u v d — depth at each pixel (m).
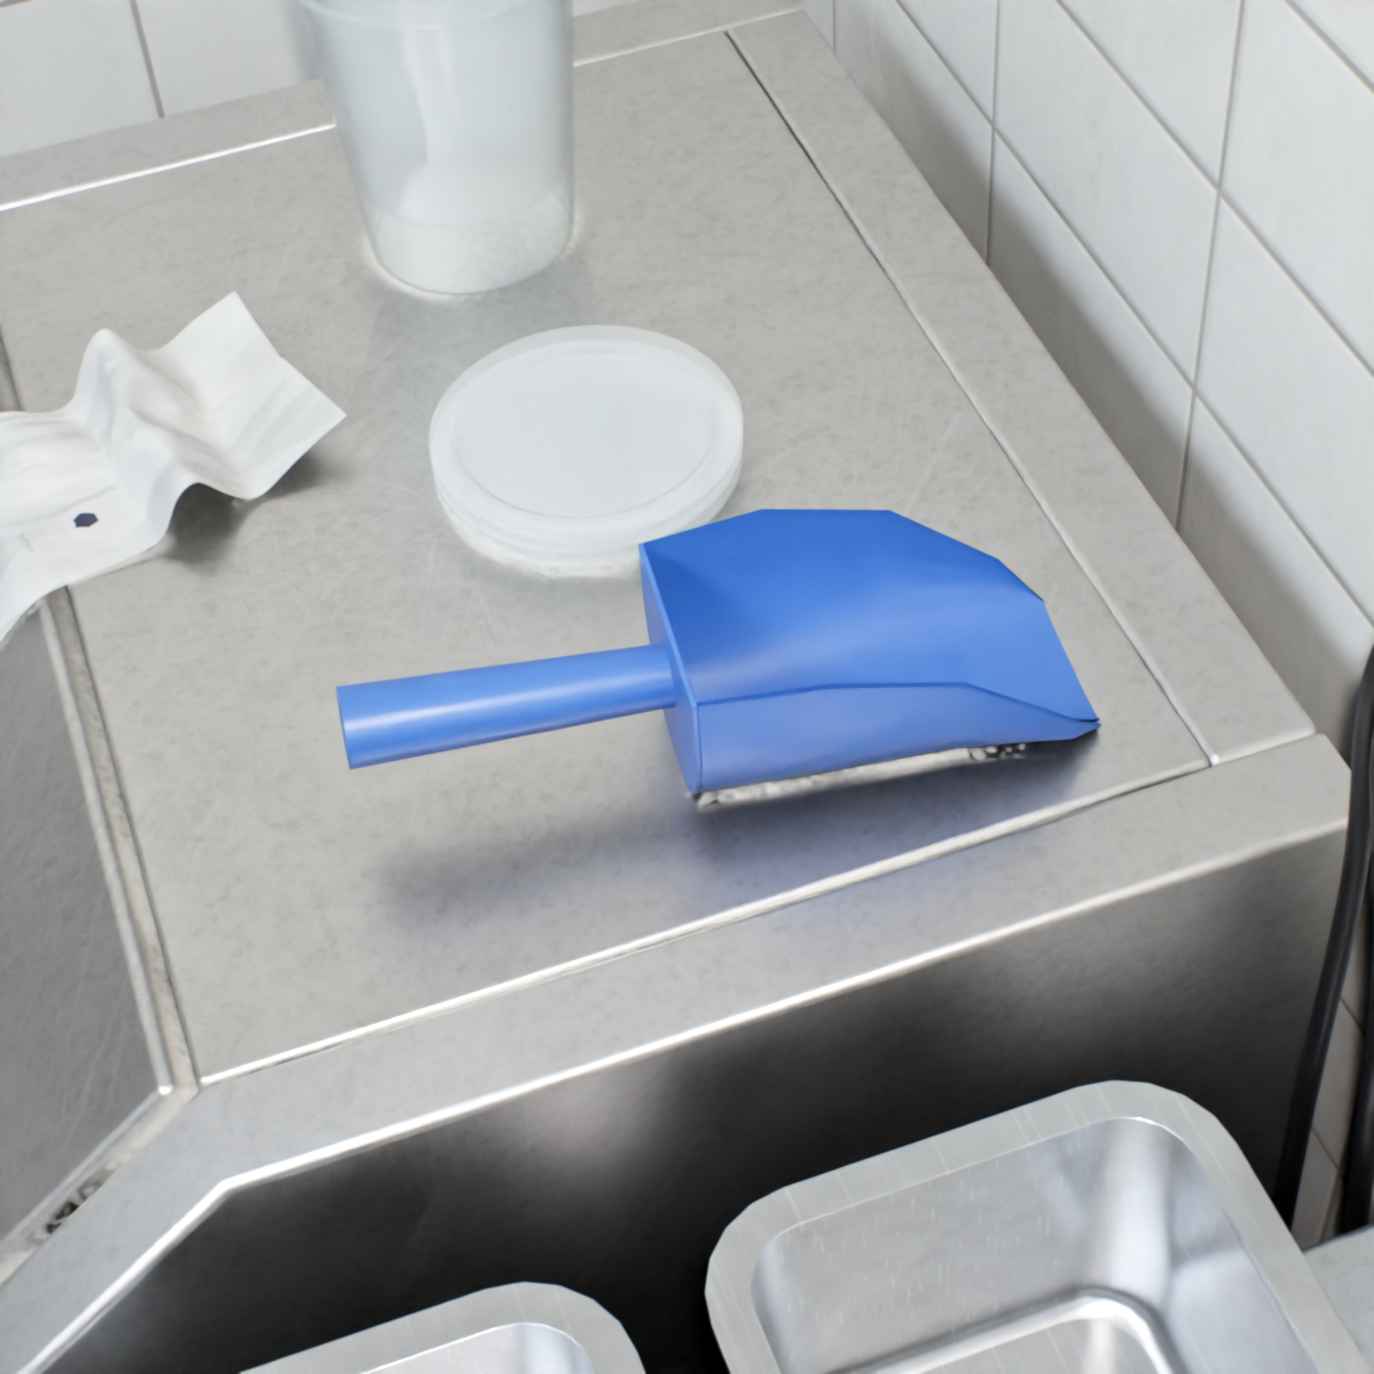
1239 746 0.850
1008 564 0.914
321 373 1.008
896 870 0.824
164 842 0.849
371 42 1.367
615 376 0.997
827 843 0.832
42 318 1.043
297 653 0.905
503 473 0.962
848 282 1.028
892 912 0.811
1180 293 1.017
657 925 0.813
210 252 1.066
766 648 0.877
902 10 1.232
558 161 1.095
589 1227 0.842
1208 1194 0.788
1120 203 1.048
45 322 1.041
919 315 1.012
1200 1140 0.794
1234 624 0.887
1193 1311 0.822
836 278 1.030
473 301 1.034
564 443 0.972
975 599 0.891
